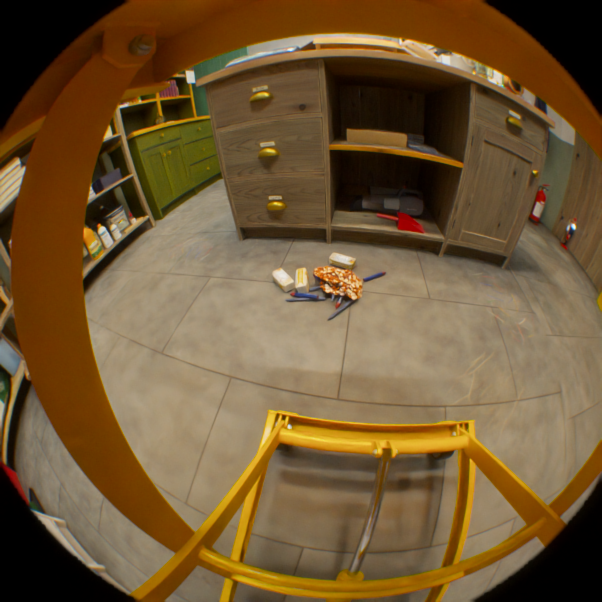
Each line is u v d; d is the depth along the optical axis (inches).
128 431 16.31
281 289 31.29
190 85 53.61
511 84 9.00
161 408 19.03
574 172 21.63
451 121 21.62
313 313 27.72
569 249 37.05
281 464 15.46
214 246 42.15
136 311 30.44
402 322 25.51
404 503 11.37
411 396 18.88
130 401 19.16
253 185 33.11
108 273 41.55
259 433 17.66
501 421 14.16
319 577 6.42
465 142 19.51
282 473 14.83
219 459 15.61
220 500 12.53
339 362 22.62
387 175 48.02
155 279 36.36
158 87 2.20
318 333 25.51
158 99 43.42
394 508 11.22
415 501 11.24
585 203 21.23
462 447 9.67
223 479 14.16
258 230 41.82
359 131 27.03
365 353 23.08
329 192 31.63
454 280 30.06
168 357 23.98
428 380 19.76
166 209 63.55
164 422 17.87
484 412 15.61
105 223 49.19
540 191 41.03
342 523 10.92
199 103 68.09
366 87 31.88
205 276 35.14
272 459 15.82
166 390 20.70
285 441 11.91
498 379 17.71
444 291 28.56
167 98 47.14
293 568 7.37
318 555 8.51
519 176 18.51
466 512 6.18
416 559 6.20
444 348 22.13
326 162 28.03
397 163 44.82
